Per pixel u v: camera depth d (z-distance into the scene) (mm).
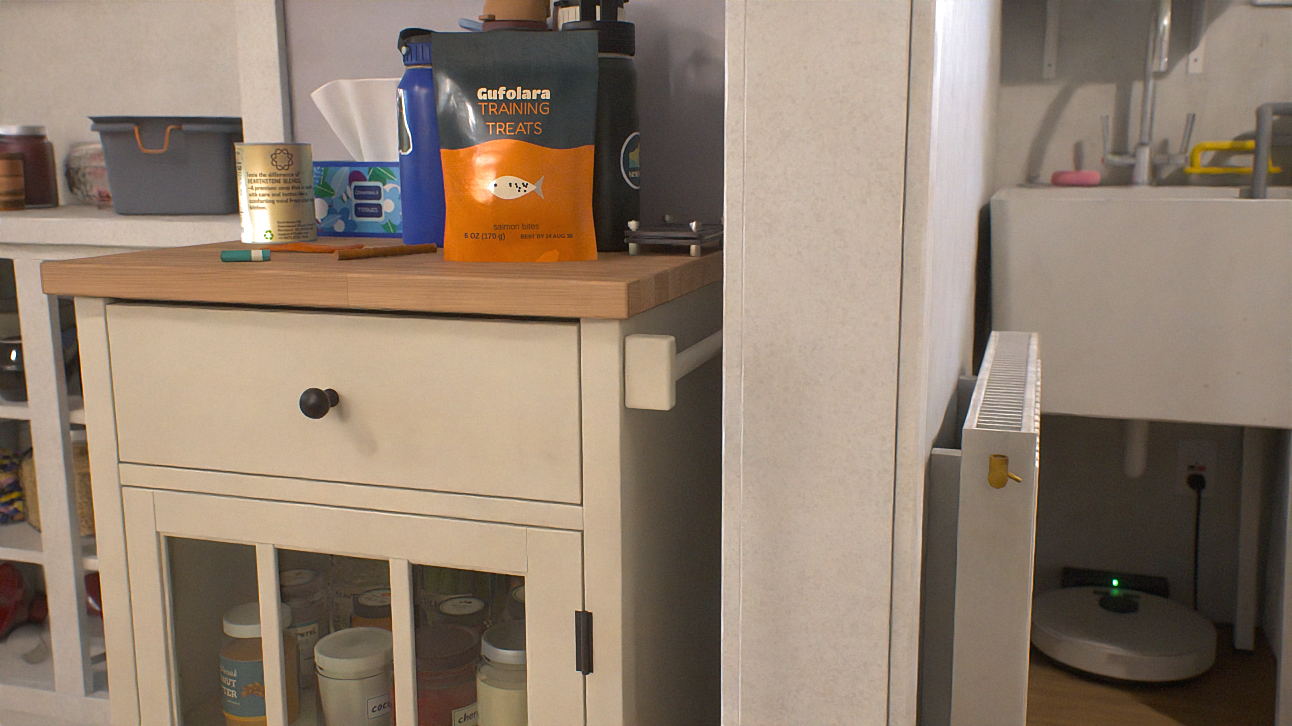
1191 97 2284
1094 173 2292
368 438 1044
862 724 927
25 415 1800
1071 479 2476
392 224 1381
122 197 1722
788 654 936
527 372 983
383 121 1394
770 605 934
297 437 1067
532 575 1015
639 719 1086
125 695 1185
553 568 1007
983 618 1144
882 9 830
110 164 1710
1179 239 1765
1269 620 2277
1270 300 1746
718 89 1363
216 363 1081
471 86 1065
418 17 1466
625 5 1381
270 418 1073
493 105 1061
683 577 1203
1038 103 2370
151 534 1139
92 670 1923
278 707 1129
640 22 1378
